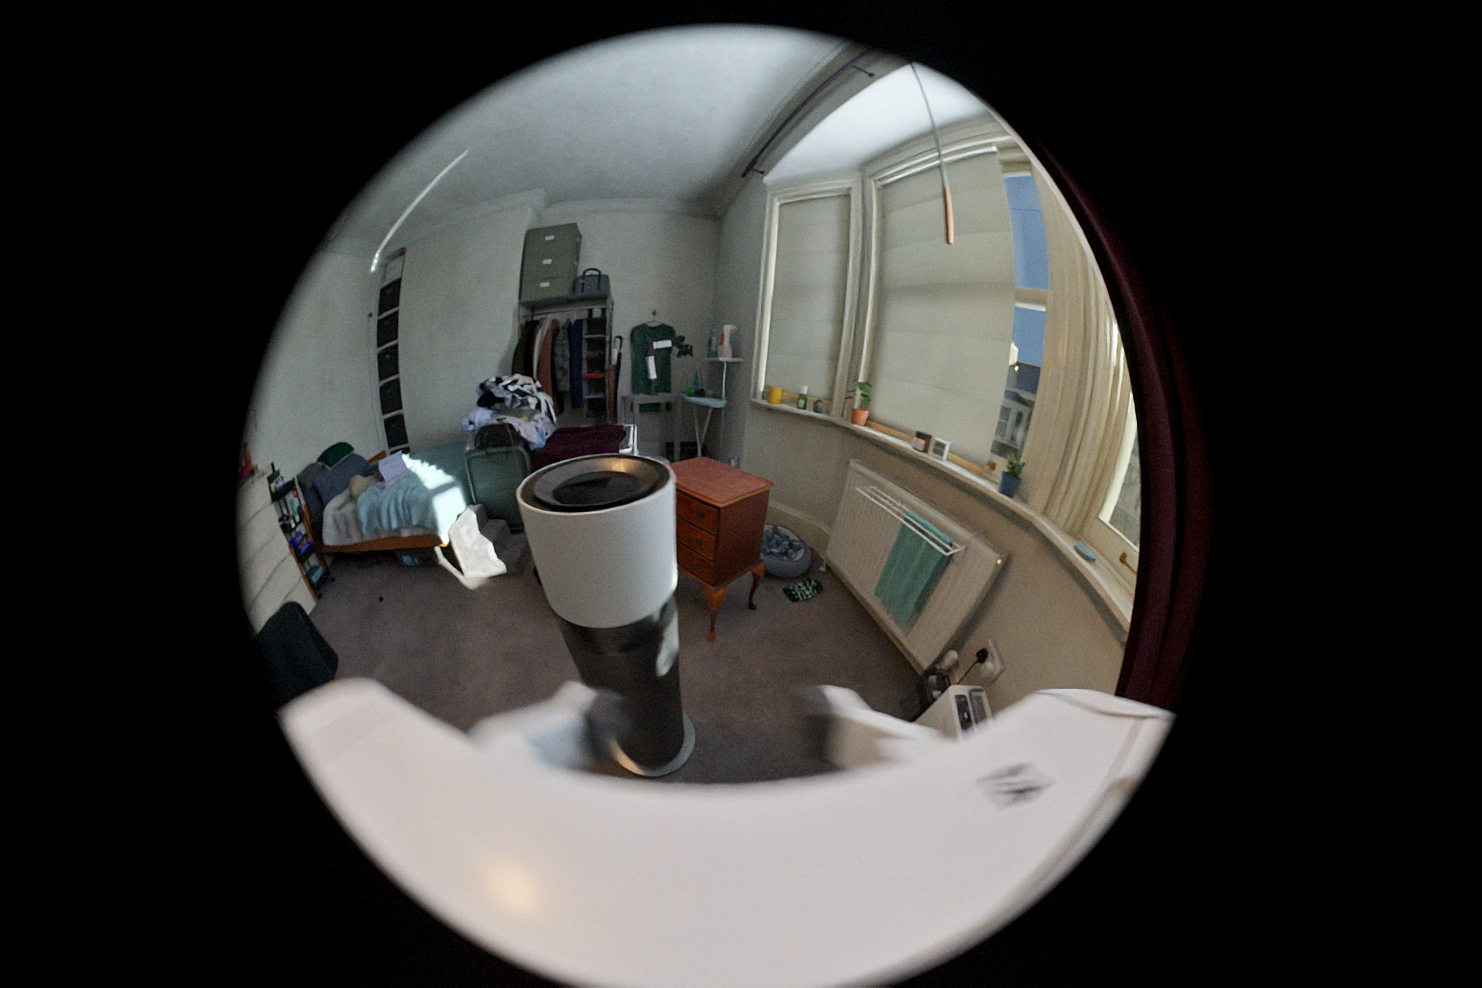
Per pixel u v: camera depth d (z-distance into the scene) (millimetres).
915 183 633
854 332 1393
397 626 922
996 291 588
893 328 1165
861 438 1524
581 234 1955
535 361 2075
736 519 1106
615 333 2653
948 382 948
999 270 531
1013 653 625
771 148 982
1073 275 244
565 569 347
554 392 2422
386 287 1041
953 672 924
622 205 1859
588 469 473
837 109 391
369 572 1145
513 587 1424
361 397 1326
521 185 1052
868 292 1203
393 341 1438
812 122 583
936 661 976
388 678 659
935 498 1088
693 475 1204
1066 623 427
